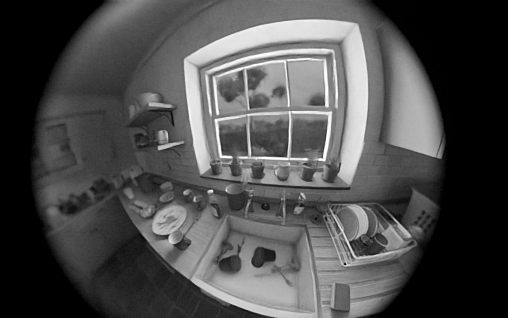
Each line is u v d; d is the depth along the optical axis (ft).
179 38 1.391
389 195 0.918
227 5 0.804
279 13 0.705
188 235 1.485
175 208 2.064
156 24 0.951
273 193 2.076
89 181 2.181
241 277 1.232
